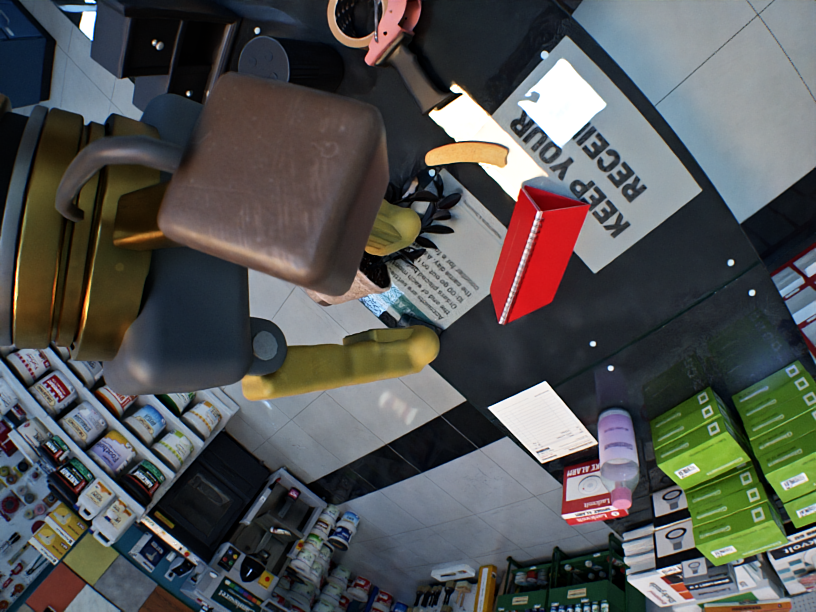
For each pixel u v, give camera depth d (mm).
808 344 928
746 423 530
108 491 2233
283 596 3843
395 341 169
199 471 3141
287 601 4070
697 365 604
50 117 65
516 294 521
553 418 762
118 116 80
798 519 460
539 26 448
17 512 2916
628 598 2109
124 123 78
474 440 2384
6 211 55
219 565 2632
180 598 2869
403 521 3267
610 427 659
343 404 2647
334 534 3299
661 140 464
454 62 510
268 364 116
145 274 77
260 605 2595
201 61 588
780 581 735
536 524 2653
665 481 760
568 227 528
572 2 1026
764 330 528
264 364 115
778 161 1100
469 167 583
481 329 727
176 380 84
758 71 990
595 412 732
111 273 71
